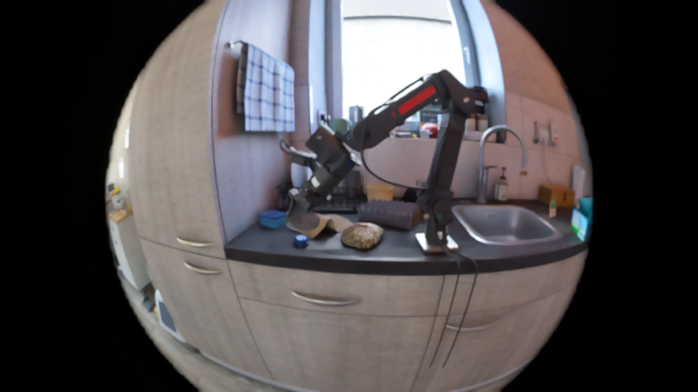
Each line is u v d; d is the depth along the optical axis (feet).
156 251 2.254
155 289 4.786
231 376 2.919
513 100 2.856
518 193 3.225
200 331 2.549
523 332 1.789
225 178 2.020
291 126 3.151
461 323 1.693
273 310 2.087
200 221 1.952
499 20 2.416
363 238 1.956
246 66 2.049
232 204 2.145
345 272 1.816
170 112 1.717
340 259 1.792
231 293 2.131
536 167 3.052
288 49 3.139
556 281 1.577
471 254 1.720
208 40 1.481
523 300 1.685
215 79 1.674
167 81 1.637
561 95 2.518
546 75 2.515
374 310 1.903
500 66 2.759
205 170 1.802
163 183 1.935
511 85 2.811
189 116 1.697
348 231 2.100
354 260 1.776
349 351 2.102
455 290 1.632
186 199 1.920
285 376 2.467
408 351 2.003
